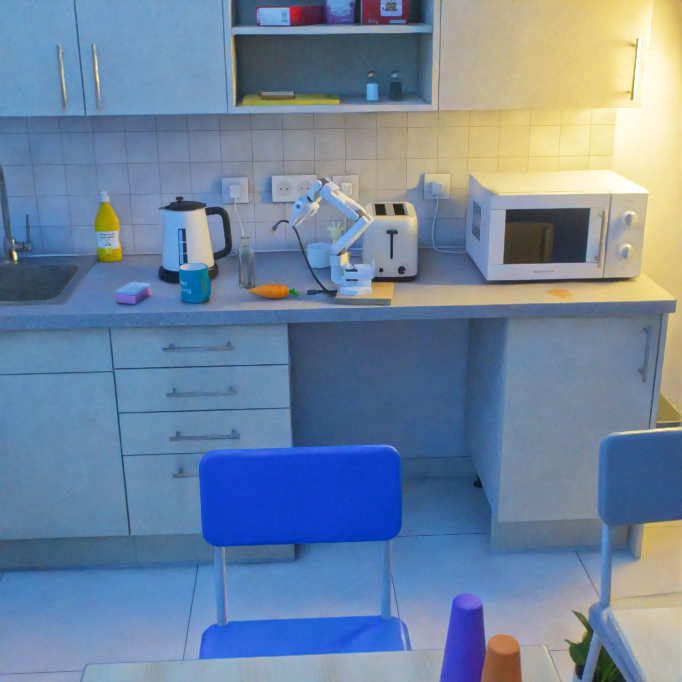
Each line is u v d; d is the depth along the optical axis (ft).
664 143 10.222
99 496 9.176
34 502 9.160
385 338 10.822
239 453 6.069
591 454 9.315
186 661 4.666
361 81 9.714
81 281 9.339
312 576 9.527
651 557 9.800
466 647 4.171
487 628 8.729
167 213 9.193
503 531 9.813
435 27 8.662
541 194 8.848
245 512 6.141
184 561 9.726
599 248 8.921
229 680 4.535
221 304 8.628
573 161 10.202
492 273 9.088
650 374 9.050
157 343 8.668
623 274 9.165
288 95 9.039
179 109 8.788
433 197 10.222
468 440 11.014
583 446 9.279
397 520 6.216
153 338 8.649
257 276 9.471
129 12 8.473
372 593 9.251
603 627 6.385
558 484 9.411
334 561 9.775
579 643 7.497
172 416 8.927
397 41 9.598
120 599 9.190
